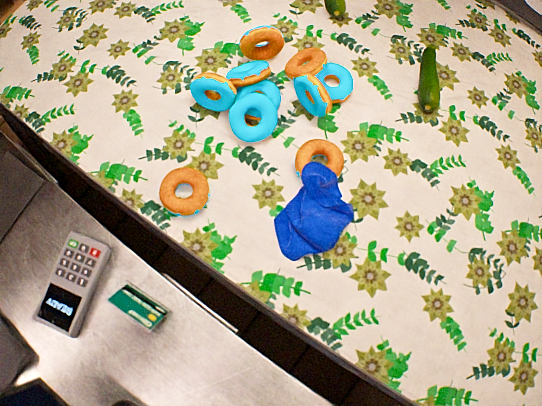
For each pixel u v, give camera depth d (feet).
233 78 3.003
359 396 4.759
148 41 3.407
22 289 2.369
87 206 5.610
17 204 2.543
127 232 5.483
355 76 3.278
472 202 2.899
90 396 2.157
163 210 2.867
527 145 3.082
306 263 2.742
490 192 2.929
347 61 3.332
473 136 3.098
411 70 3.313
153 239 5.453
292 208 2.809
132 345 2.272
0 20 7.027
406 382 2.463
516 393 2.397
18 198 2.559
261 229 2.823
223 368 2.236
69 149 3.037
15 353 2.180
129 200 2.892
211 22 3.479
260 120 3.122
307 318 2.616
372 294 2.669
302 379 4.841
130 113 3.146
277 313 2.653
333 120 3.127
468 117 3.160
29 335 2.268
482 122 3.147
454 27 3.518
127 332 2.298
